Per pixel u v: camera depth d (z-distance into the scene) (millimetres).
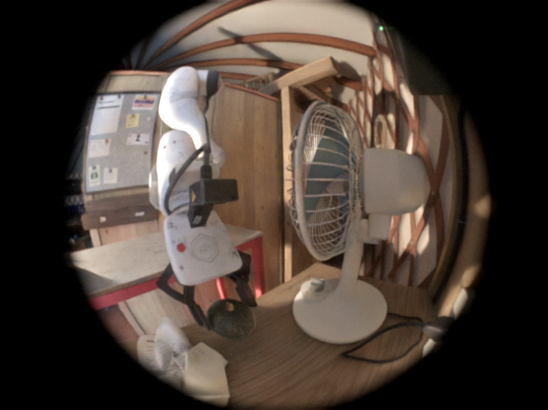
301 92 1552
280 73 1589
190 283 153
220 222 234
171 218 182
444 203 340
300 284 378
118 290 201
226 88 968
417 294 228
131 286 238
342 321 206
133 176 619
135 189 654
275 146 1381
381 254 1016
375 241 213
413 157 154
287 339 201
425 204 456
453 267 153
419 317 158
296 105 1790
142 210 627
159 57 1195
